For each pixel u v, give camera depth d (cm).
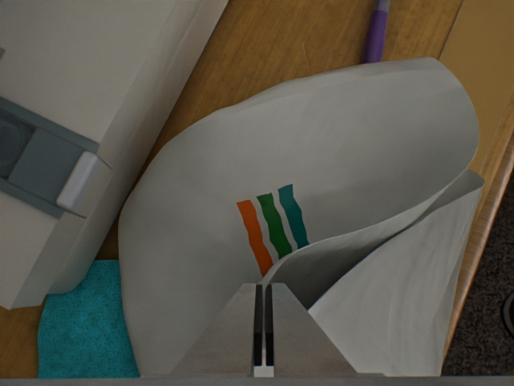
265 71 30.5
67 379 7.9
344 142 22.4
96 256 28.5
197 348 11.3
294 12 31.1
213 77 30.3
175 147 22.6
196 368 10.4
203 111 30.0
